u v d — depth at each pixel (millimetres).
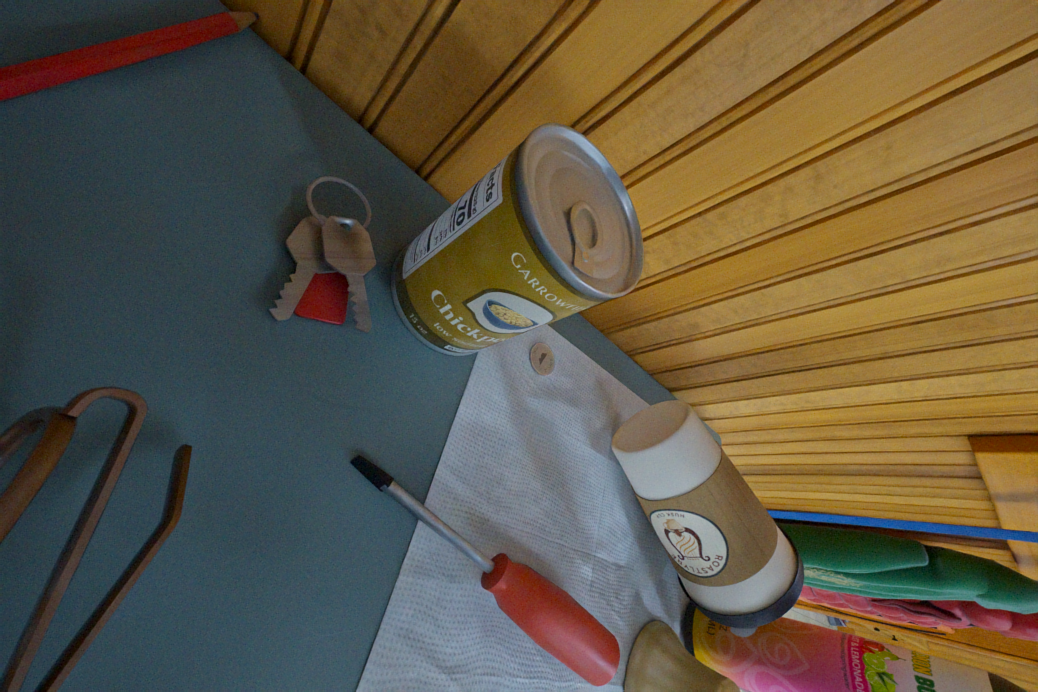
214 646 137
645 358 393
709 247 260
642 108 197
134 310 142
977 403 337
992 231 213
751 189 222
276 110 192
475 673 196
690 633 317
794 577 278
